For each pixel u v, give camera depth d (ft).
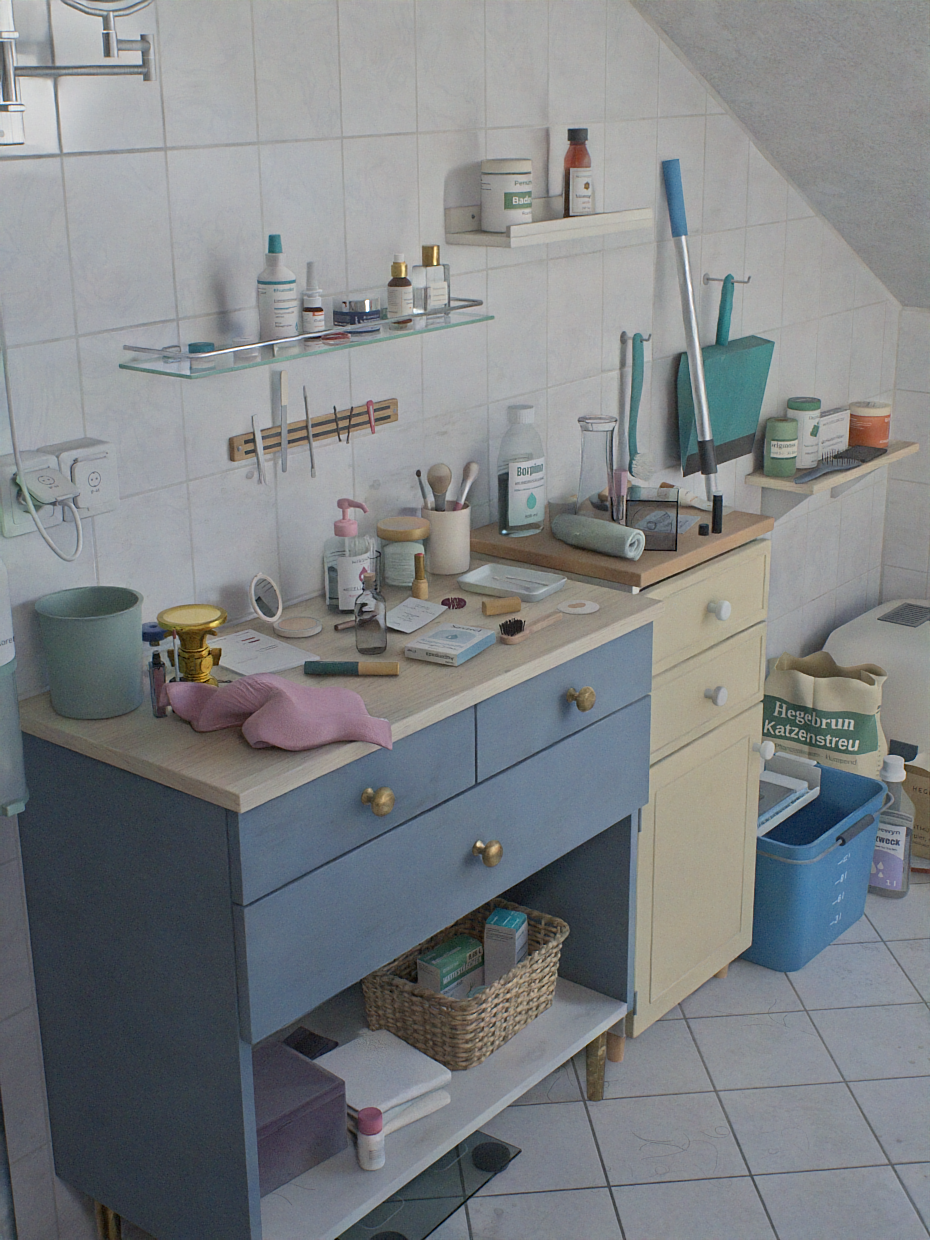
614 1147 7.950
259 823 5.715
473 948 8.075
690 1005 9.130
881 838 10.134
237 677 6.605
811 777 10.131
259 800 5.629
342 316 7.069
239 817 5.631
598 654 7.202
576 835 7.347
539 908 8.348
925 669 10.861
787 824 10.340
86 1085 6.680
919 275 11.119
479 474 8.387
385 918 6.376
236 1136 6.102
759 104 9.354
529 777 6.966
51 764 6.251
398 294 7.261
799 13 8.228
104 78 6.158
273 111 6.840
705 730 8.411
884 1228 7.378
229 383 6.939
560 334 8.697
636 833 7.886
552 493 8.917
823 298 10.896
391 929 6.419
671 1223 7.427
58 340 6.225
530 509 8.204
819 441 10.830
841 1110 8.206
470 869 6.758
